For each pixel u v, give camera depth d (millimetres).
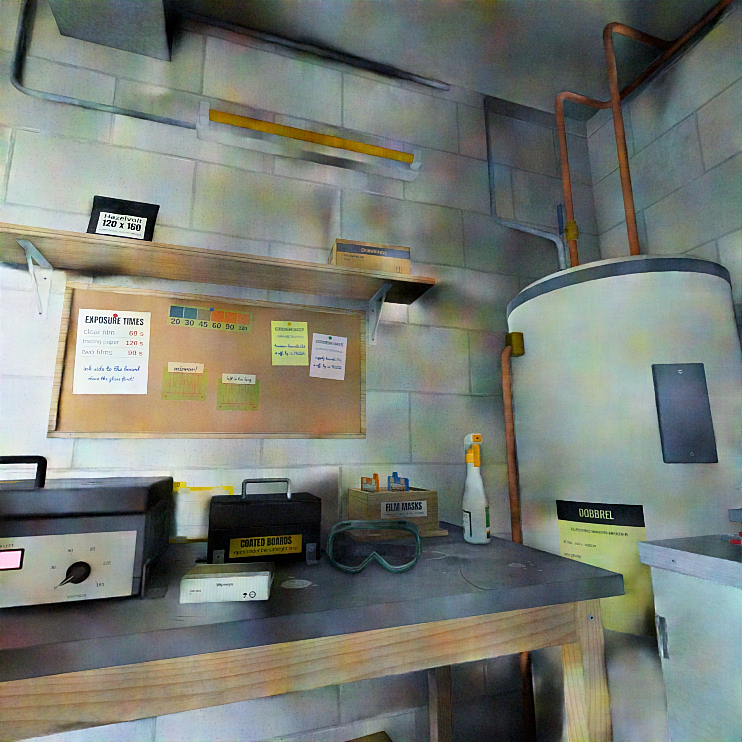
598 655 669
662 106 1405
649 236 1425
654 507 865
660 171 1400
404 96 1457
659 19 1307
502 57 1428
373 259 1141
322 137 1236
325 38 1357
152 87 1192
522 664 973
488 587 613
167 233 1135
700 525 845
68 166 1089
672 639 673
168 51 1185
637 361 919
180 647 475
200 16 1253
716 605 616
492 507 1289
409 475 1226
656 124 1422
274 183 1254
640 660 836
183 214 1157
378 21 1306
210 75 1252
